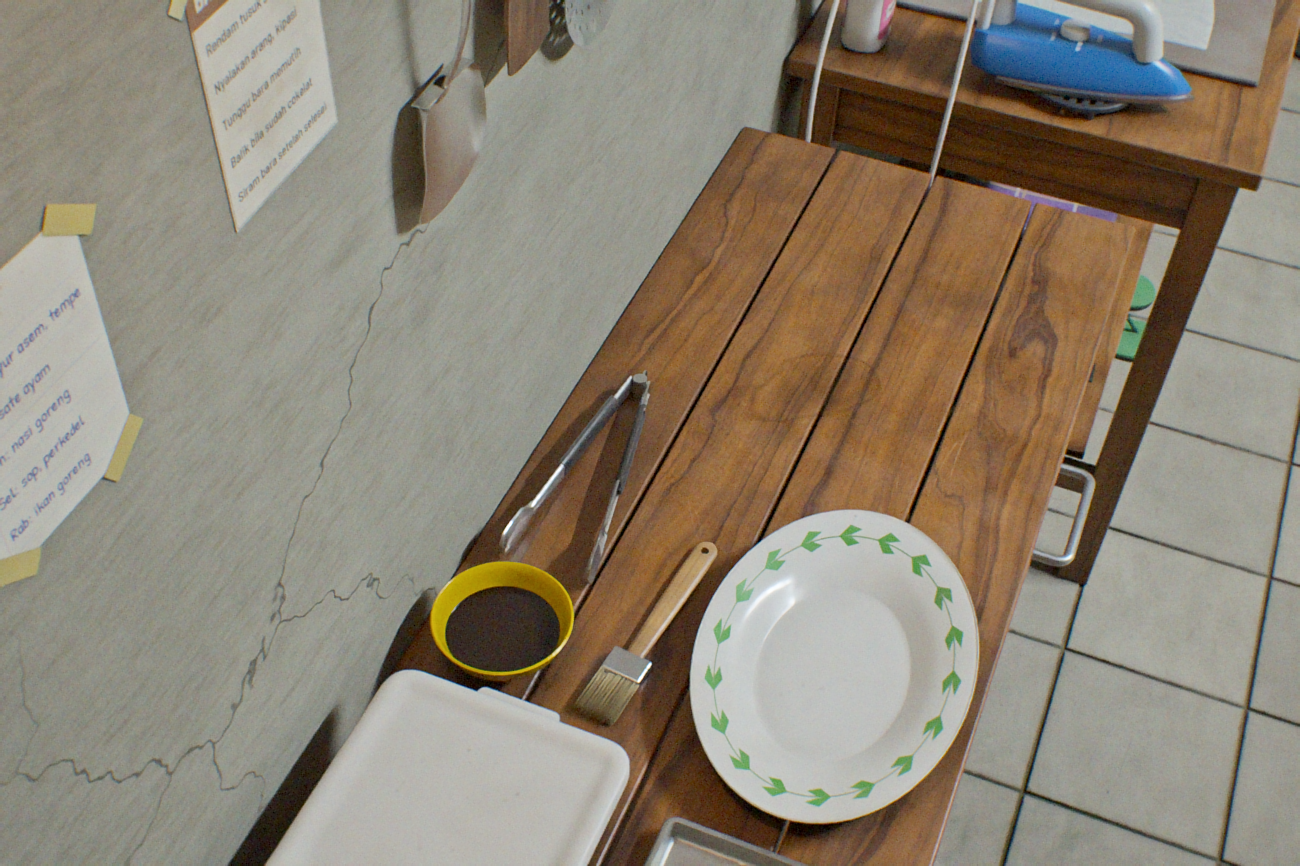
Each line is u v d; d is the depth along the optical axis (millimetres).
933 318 1556
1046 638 2221
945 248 1632
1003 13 1779
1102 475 2131
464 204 1102
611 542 1345
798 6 1847
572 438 1427
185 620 908
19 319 683
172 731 934
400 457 1134
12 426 701
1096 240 1650
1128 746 2102
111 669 847
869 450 1429
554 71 1185
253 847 1101
